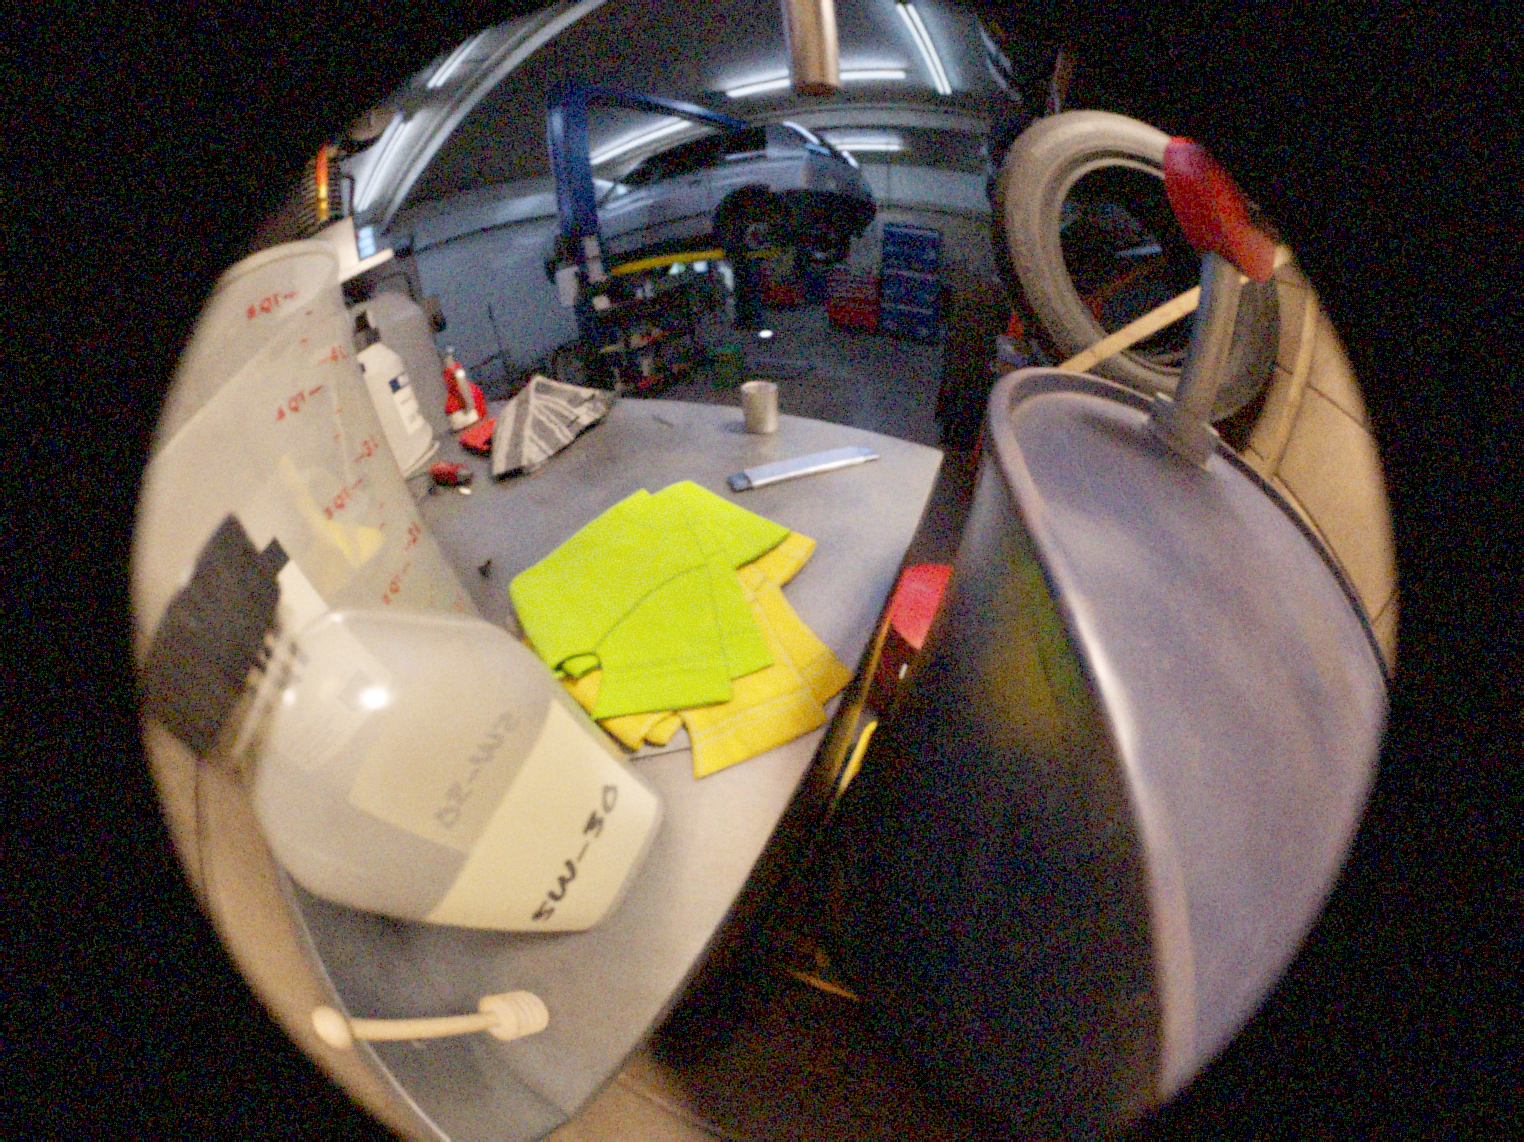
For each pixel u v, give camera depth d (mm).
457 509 345
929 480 313
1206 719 52
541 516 310
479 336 4637
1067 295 372
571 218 2016
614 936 117
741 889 133
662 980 105
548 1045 76
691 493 280
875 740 324
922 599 897
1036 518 74
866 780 298
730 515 265
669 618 198
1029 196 272
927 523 1708
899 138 3162
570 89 851
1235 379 225
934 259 3435
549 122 1127
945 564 1529
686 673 182
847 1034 345
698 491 283
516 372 5406
